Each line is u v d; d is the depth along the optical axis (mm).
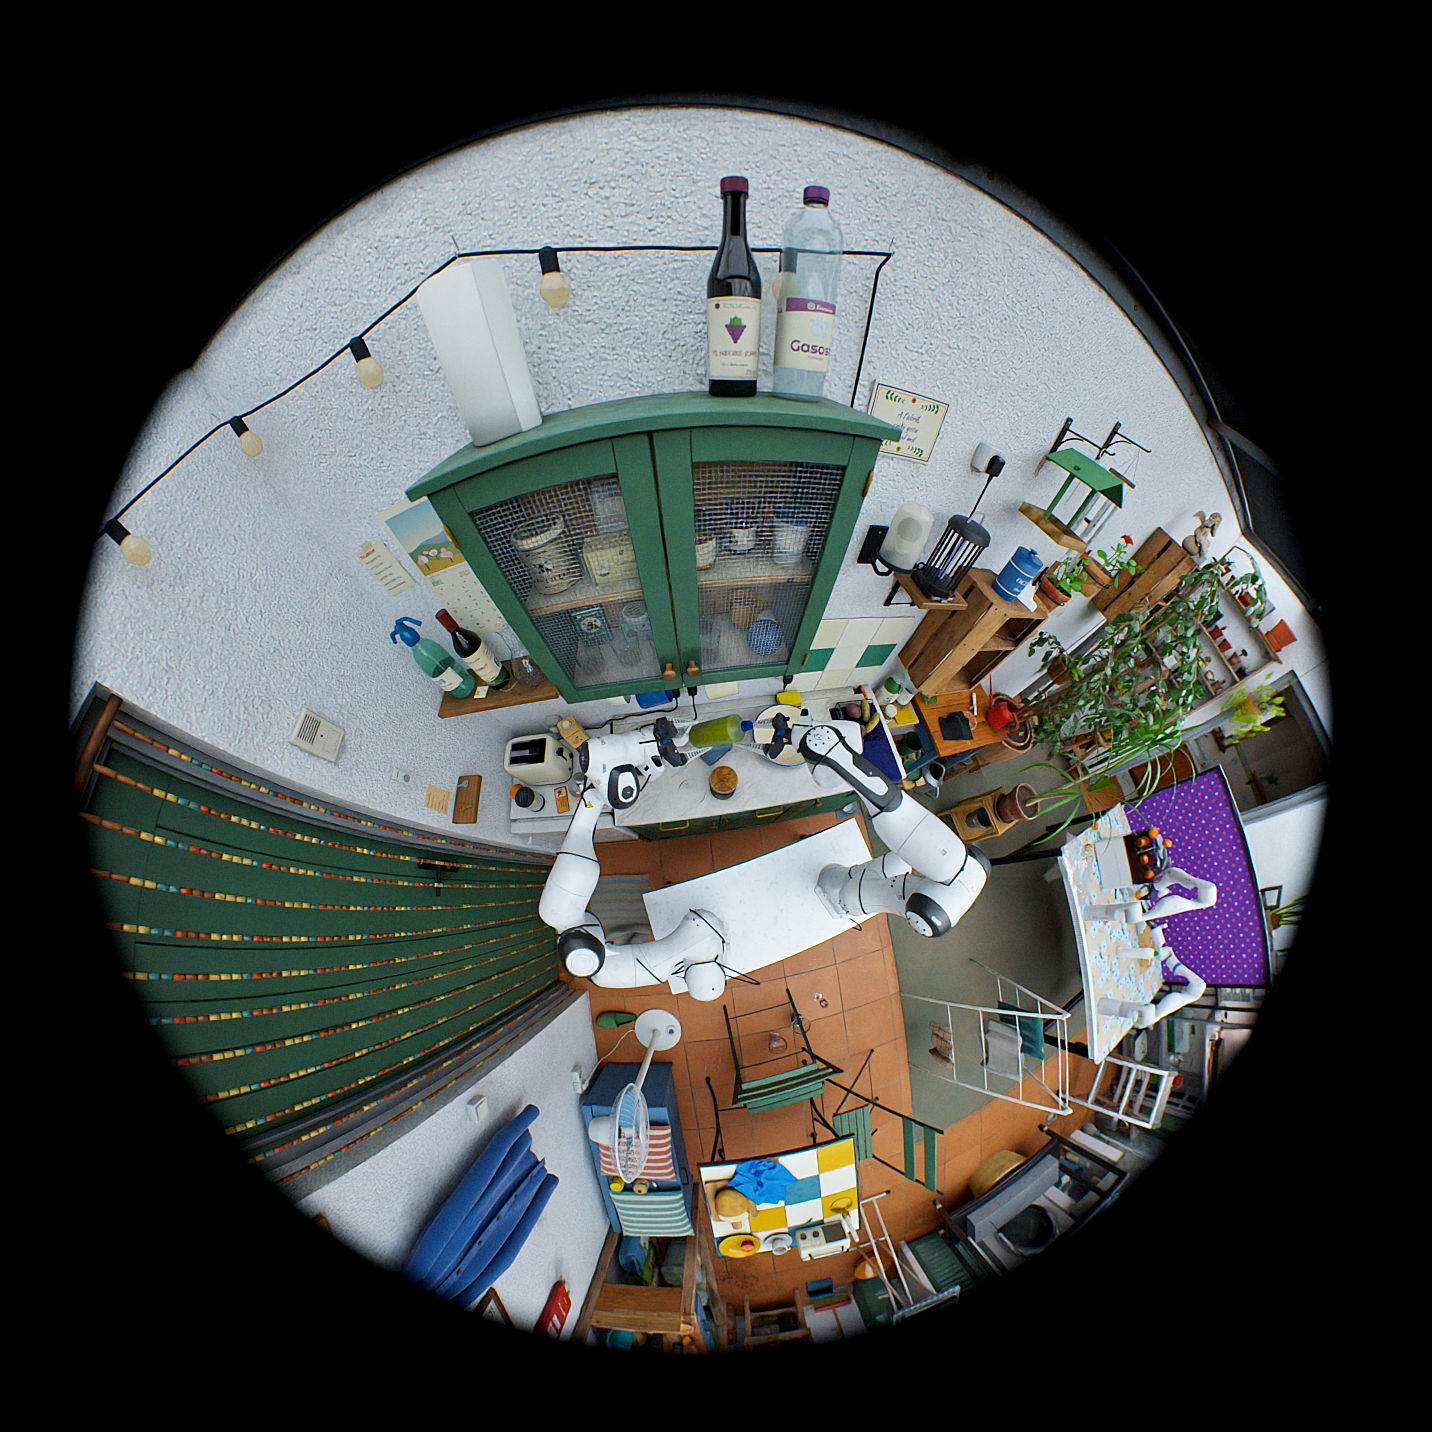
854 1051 1160
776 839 1837
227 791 215
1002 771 1925
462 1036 639
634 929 1559
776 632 722
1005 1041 643
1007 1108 667
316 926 352
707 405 261
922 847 447
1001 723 1245
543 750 1071
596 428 241
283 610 302
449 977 719
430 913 753
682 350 298
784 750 1192
